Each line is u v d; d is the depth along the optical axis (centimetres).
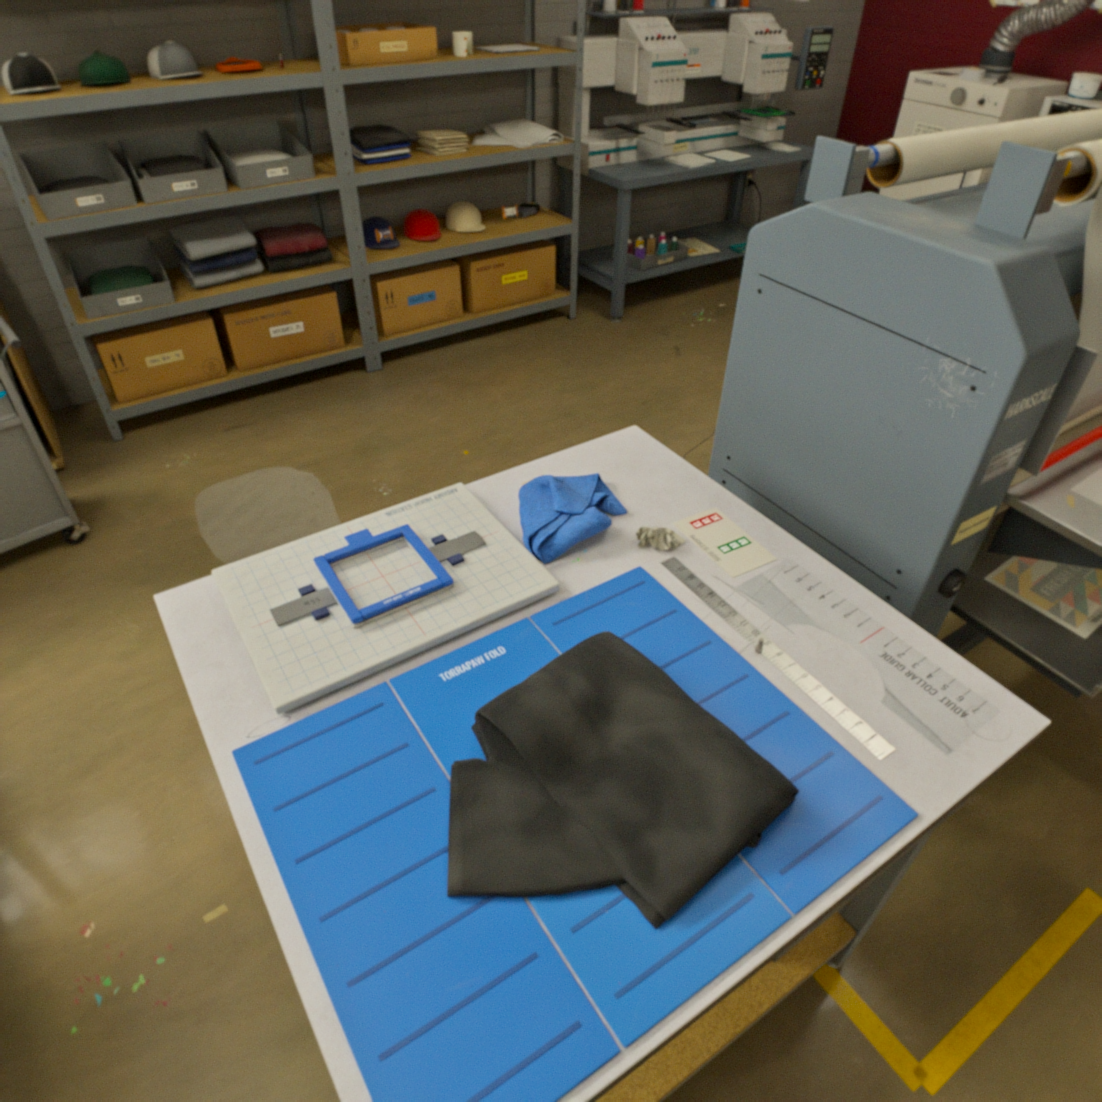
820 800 93.8
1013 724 103.5
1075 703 214.2
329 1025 74.2
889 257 124.7
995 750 100.1
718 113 450.1
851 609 120.8
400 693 106.3
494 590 120.2
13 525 247.7
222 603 120.4
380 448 314.4
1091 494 139.2
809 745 100.1
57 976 155.3
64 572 253.3
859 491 147.6
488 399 347.2
